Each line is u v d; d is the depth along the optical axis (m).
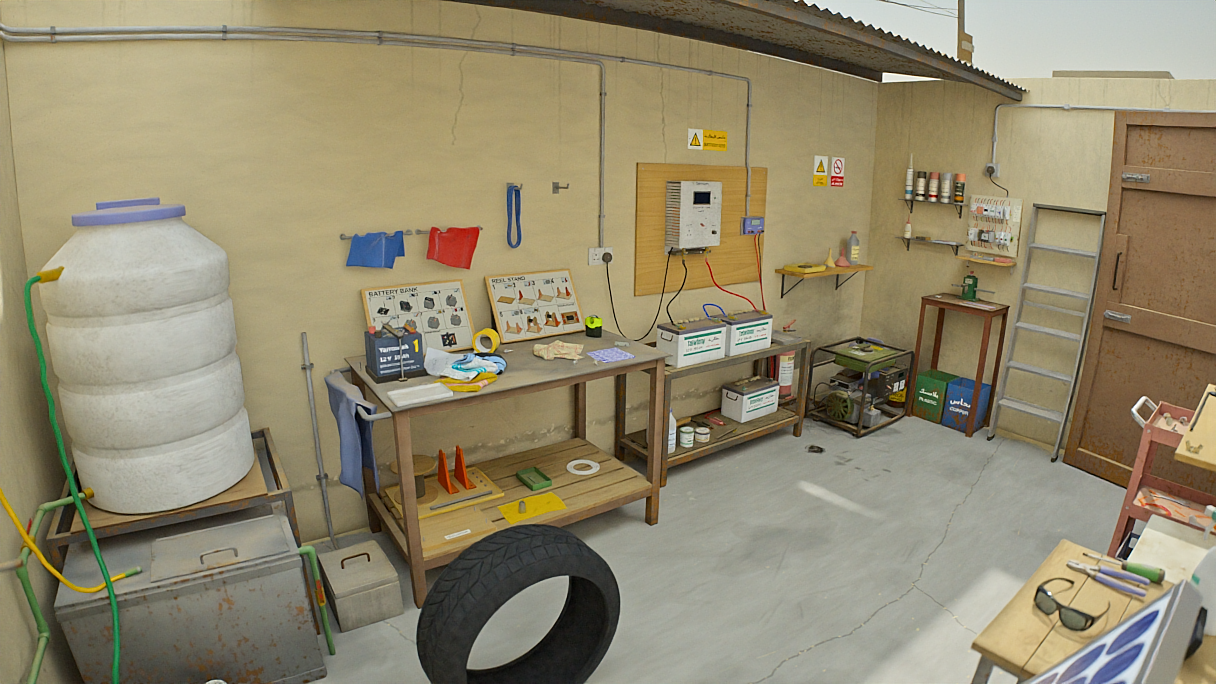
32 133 1.716
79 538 1.529
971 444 3.666
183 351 1.665
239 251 2.232
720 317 3.402
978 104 3.713
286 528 1.841
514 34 2.686
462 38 2.556
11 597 1.223
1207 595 0.950
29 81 1.674
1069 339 3.282
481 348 2.641
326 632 1.923
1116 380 3.036
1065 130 3.275
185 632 1.554
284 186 2.281
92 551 1.589
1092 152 3.162
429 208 2.642
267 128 2.196
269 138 2.209
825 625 2.153
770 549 2.653
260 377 2.368
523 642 2.083
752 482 3.262
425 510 2.510
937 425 3.978
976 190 3.830
